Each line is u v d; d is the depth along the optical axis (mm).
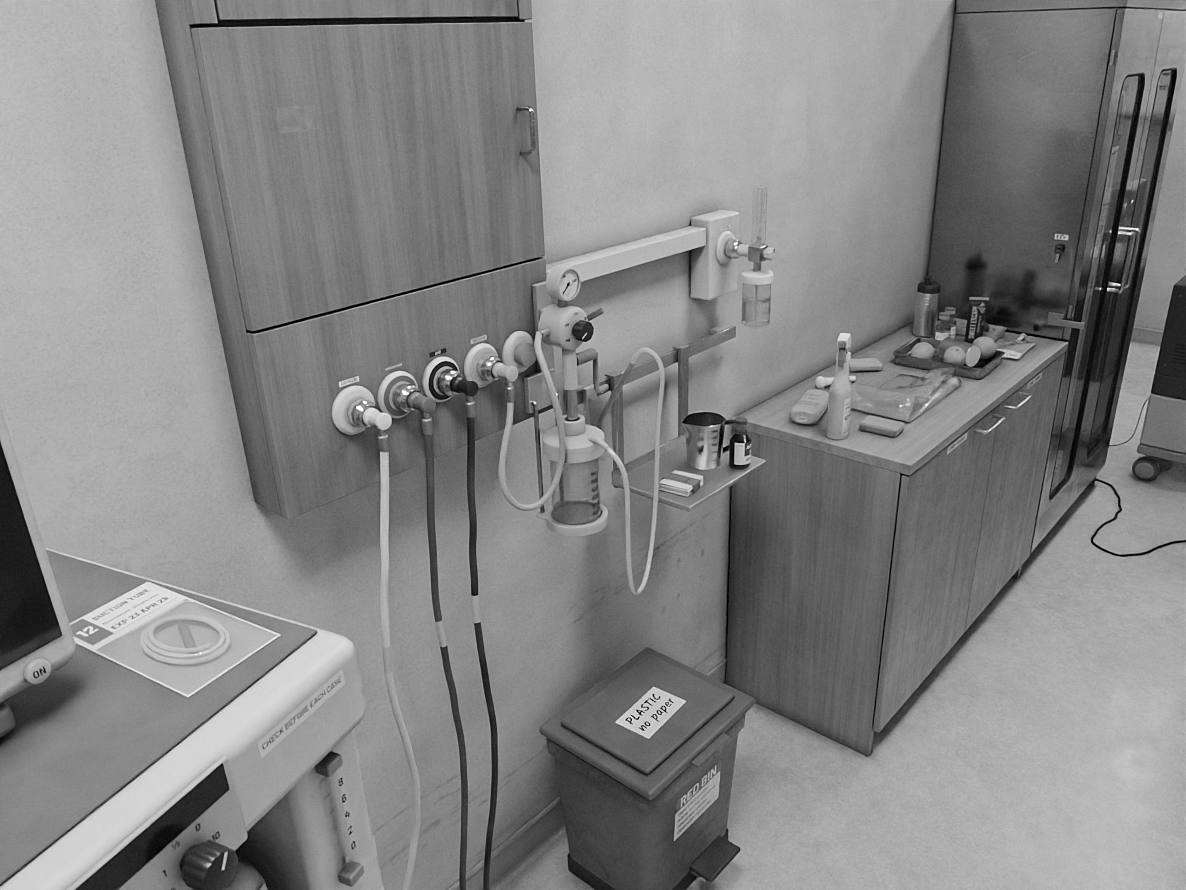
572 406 1678
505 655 2012
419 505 1716
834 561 2408
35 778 644
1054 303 2979
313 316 1350
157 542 1346
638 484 2028
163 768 656
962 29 2893
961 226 3098
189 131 1207
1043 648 2965
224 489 1407
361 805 875
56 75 1101
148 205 1220
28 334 1149
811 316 2680
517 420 1713
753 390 2534
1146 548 3509
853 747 2572
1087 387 3356
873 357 2897
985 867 2193
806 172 2462
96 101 1141
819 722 2627
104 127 1155
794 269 2540
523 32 1497
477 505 1832
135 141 1187
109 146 1165
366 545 1644
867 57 2558
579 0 1704
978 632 3058
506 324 1631
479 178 1504
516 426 1860
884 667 2412
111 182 1178
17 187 1099
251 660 765
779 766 2528
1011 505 2948
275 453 1345
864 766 2516
